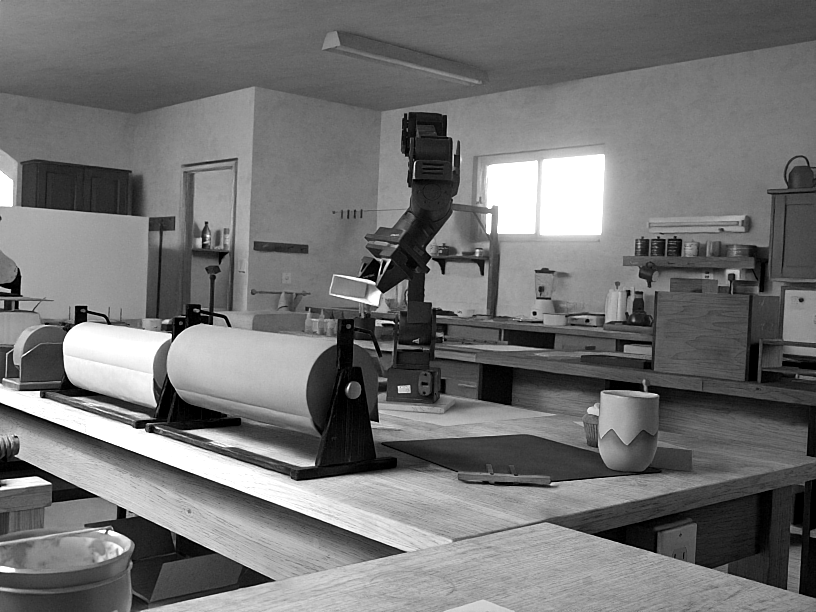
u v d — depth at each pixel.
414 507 1.070
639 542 1.215
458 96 7.075
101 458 1.662
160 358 1.559
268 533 1.264
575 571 0.854
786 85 5.233
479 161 7.064
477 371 3.717
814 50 5.118
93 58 6.313
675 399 3.129
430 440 1.515
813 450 2.606
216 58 6.159
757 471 1.377
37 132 7.930
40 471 2.940
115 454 1.620
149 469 1.525
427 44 5.562
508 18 4.948
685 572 0.865
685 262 5.471
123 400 1.838
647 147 5.904
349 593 0.769
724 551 1.408
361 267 1.402
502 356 3.445
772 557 1.478
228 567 2.235
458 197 7.156
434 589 0.788
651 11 4.717
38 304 5.637
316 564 1.183
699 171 5.630
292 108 7.251
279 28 5.343
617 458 1.313
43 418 1.758
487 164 7.010
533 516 1.051
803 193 4.956
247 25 5.308
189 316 1.522
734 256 5.261
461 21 5.042
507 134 6.789
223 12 5.064
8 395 1.897
